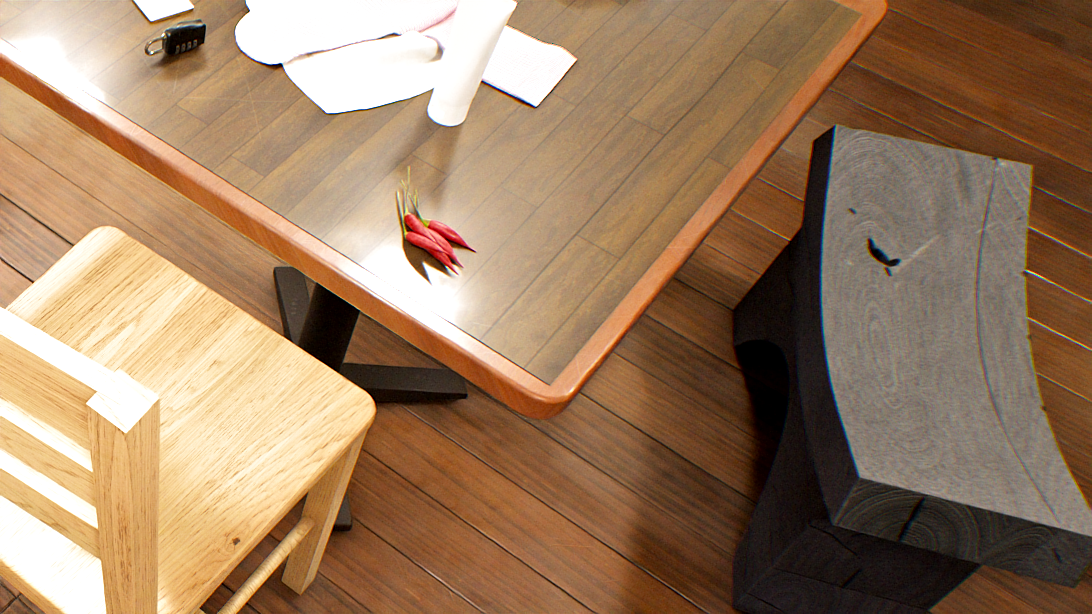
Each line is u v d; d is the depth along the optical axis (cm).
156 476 86.7
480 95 123.1
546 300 107.7
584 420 190.4
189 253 209.8
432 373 190.7
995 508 137.2
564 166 117.3
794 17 130.7
